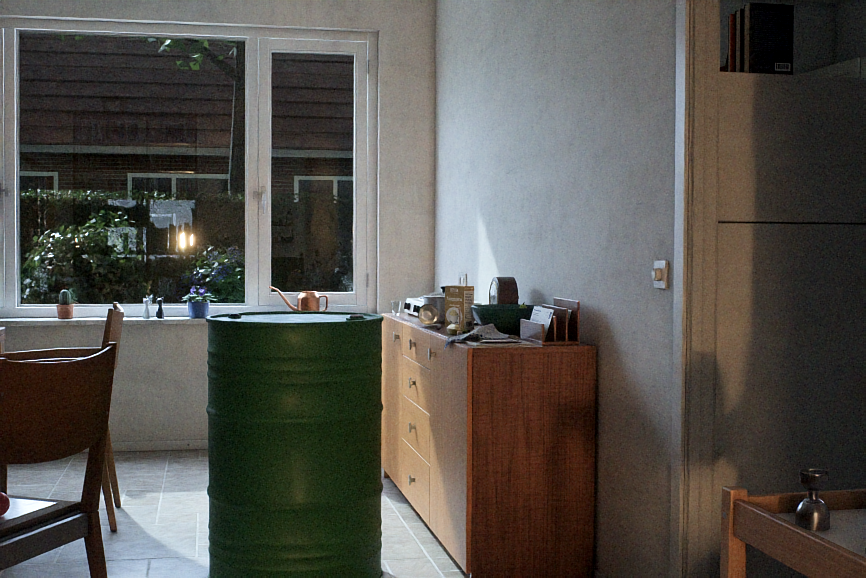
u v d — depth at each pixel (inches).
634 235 130.50
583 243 148.25
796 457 122.82
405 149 243.62
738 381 121.03
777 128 120.94
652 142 125.10
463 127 217.45
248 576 135.25
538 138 168.25
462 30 218.07
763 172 120.77
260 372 133.73
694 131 115.02
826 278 122.80
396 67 242.56
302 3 237.87
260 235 240.51
